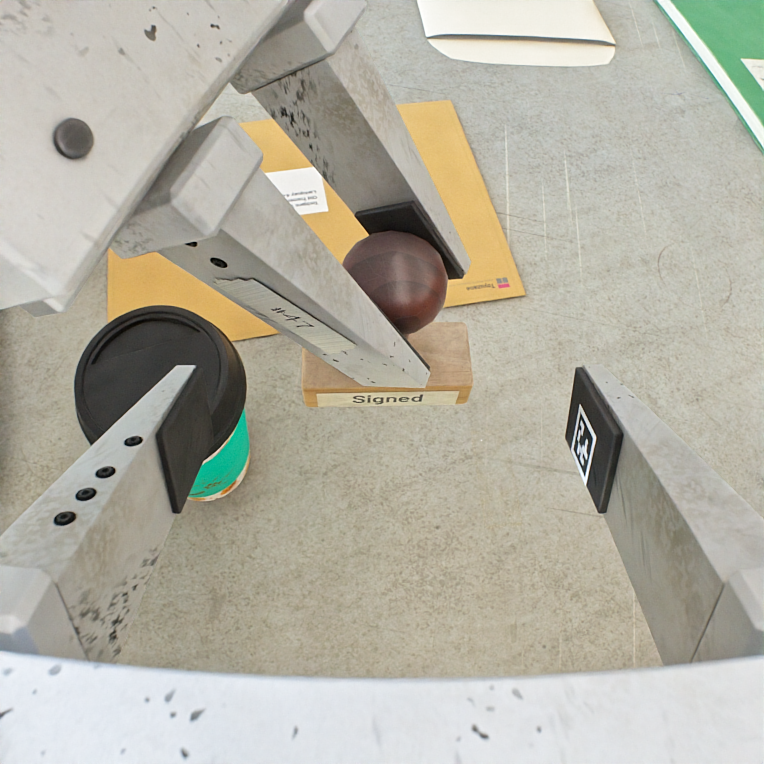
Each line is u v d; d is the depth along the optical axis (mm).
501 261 486
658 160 553
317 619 370
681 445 116
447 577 385
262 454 414
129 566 110
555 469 418
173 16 95
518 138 552
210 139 106
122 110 89
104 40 85
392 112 153
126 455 115
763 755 51
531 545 395
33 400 421
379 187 166
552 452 423
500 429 429
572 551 394
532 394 441
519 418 433
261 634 364
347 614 372
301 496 403
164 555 381
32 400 421
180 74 97
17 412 417
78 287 98
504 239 496
